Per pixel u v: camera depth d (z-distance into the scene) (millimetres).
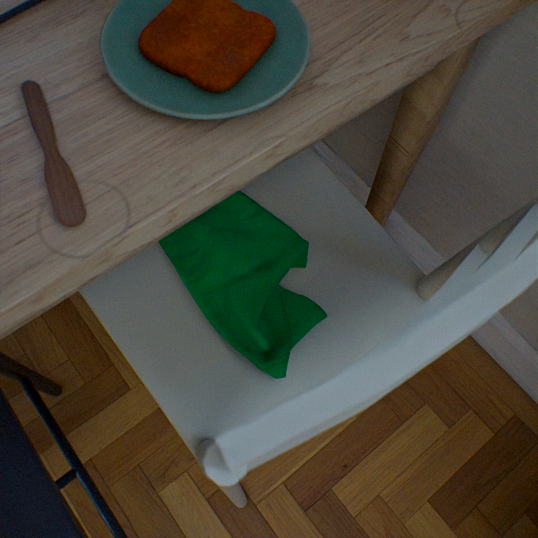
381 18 532
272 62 486
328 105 479
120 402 1090
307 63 500
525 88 732
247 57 470
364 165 1168
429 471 1059
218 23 479
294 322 692
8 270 394
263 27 486
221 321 686
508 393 1135
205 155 448
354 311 711
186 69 463
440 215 1050
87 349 1136
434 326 278
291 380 666
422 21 533
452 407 1117
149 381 657
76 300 1183
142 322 690
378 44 515
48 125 446
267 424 253
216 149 451
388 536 1004
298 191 790
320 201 784
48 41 498
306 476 1044
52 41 498
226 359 674
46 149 434
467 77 802
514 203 871
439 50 530
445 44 528
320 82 490
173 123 462
